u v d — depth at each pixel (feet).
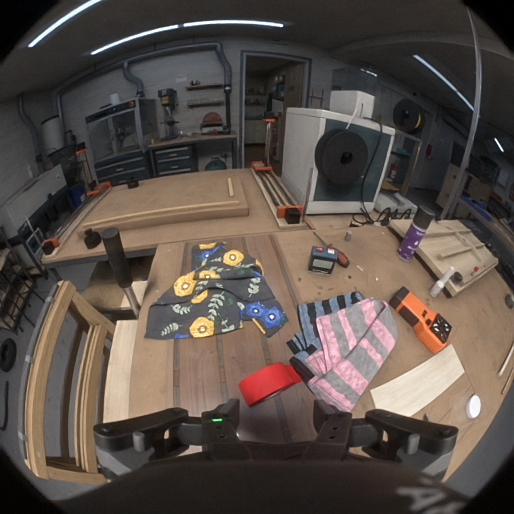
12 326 2.251
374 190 2.578
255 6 2.659
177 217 2.080
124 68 4.563
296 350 0.956
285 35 4.978
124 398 0.741
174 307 1.116
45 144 4.262
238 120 8.162
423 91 6.751
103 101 5.509
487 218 2.931
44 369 0.814
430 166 11.916
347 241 1.740
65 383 1.204
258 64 10.490
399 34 2.244
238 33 4.867
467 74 1.895
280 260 1.497
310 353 0.879
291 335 1.037
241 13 3.108
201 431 0.238
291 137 2.743
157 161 6.786
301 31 4.371
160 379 0.801
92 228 1.855
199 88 6.686
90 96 4.987
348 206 2.700
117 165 6.081
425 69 3.804
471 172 8.414
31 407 0.430
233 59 5.991
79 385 1.253
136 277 2.861
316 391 0.728
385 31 2.524
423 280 1.371
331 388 0.714
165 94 5.377
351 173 2.096
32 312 3.184
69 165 5.556
